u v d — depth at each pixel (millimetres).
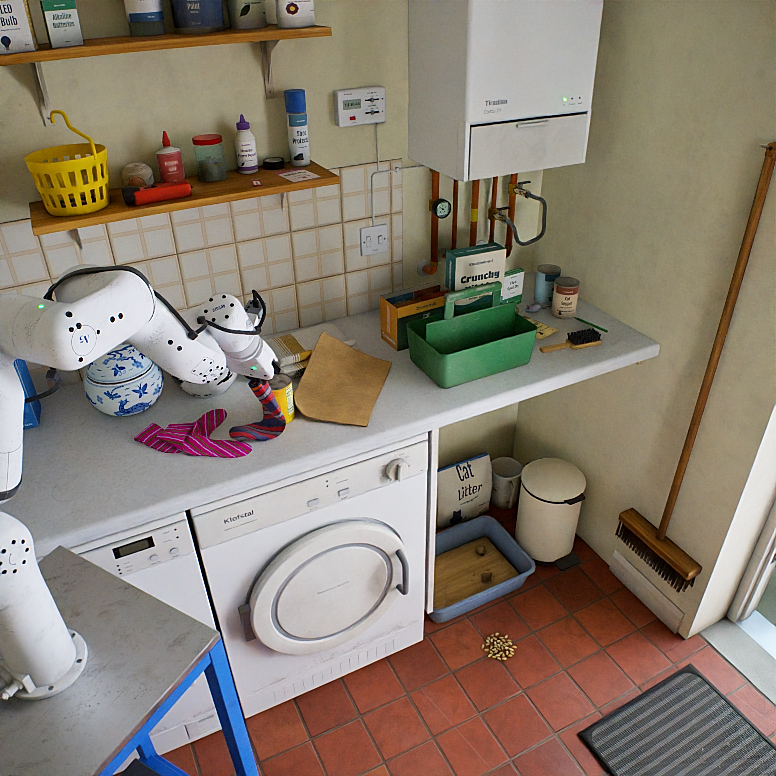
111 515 1330
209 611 1605
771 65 1364
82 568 1178
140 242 1658
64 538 1289
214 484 1406
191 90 1545
